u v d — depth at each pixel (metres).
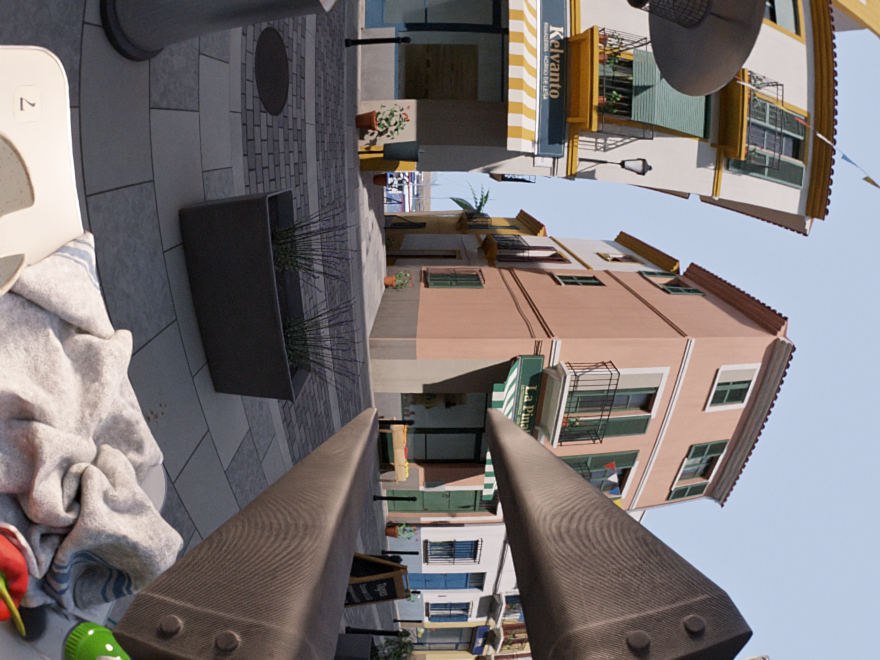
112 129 1.012
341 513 0.097
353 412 5.739
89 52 0.782
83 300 0.310
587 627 0.057
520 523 0.097
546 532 0.087
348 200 5.253
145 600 0.054
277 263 1.850
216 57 1.606
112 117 0.996
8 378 0.217
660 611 0.057
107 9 0.755
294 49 2.678
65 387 0.276
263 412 2.545
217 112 1.741
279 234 1.741
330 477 0.112
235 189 2.073
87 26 0.725
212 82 1.628
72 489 0.246
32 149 0.233
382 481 8.013
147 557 0.275
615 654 0.050
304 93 3.083
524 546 0.090
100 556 0.261
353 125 5.276
